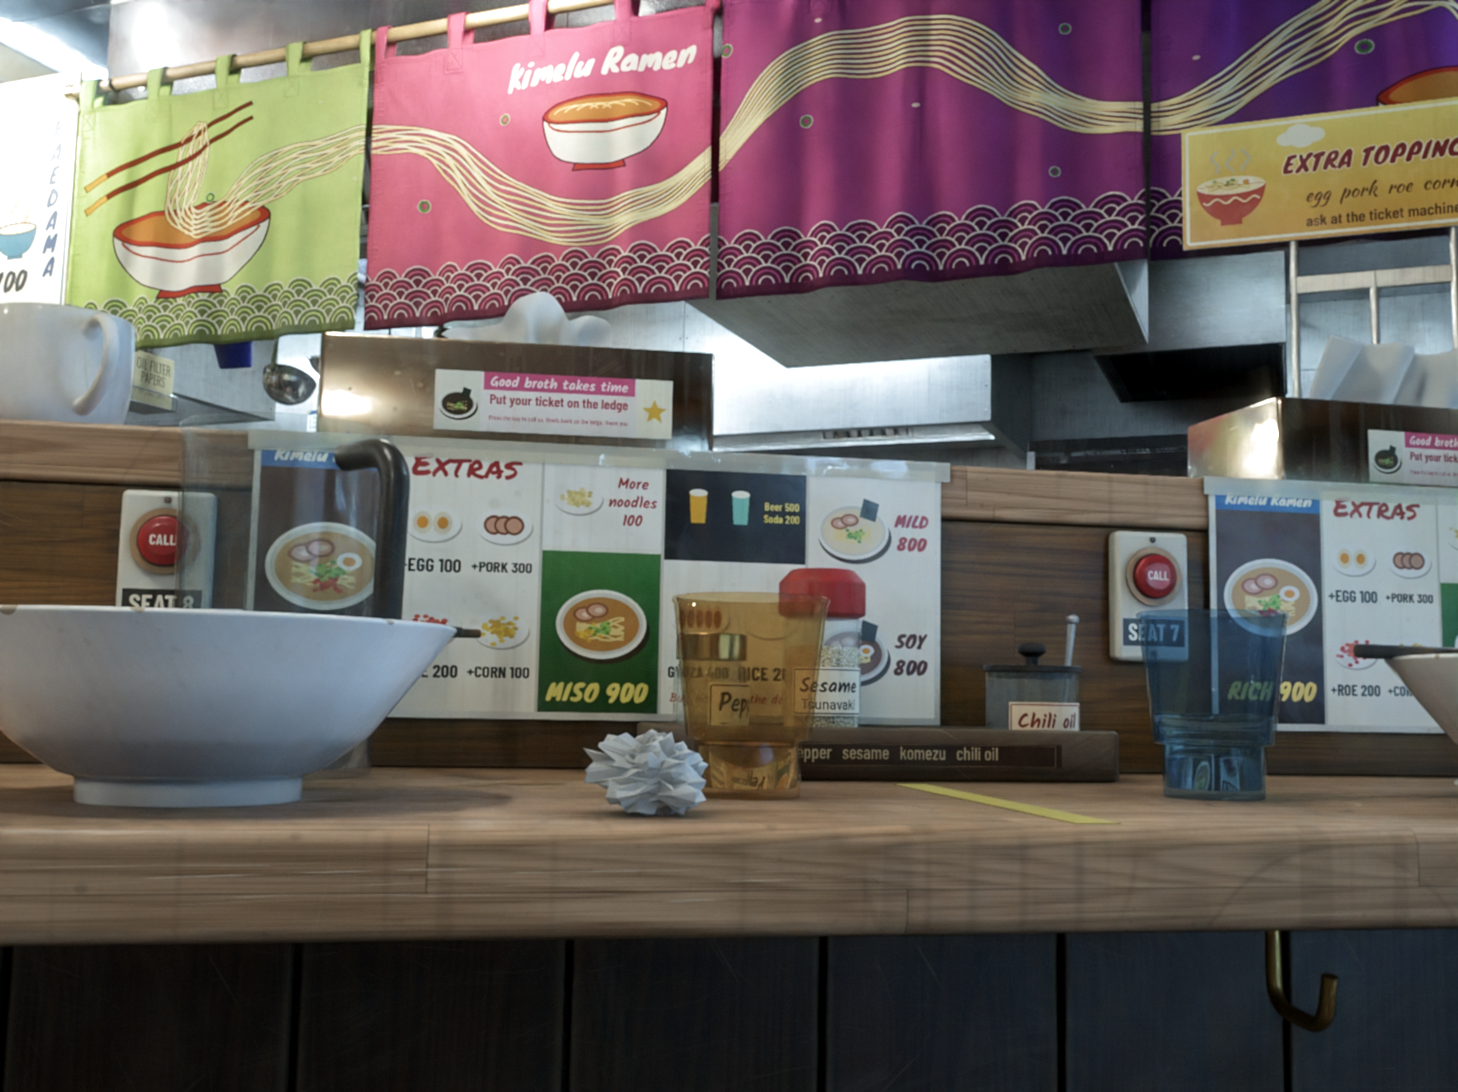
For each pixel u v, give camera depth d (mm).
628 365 929
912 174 2421
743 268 2522
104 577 848
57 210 3177
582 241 2636
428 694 870
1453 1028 913
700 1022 827
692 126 2590
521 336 976
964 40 2400
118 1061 768
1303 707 975
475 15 2790
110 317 889
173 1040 774
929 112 2429
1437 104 2091
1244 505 982
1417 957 914
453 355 912
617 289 2609
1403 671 744
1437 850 567
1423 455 1058
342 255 2842
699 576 907
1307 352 5498
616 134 2642
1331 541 991
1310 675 978
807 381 5314
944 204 2406
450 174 2767
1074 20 2366
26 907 471
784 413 5334
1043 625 953
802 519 924
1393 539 1000
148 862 479
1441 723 747
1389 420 1055
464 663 875
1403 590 998
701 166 2569
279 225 2906
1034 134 2350
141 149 3059
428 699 869
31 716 528
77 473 847
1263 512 984
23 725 534
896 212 2420
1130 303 3283
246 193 2925
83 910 474
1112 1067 869
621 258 2608
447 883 496
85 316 902
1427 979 913
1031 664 875
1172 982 882
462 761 875
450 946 806
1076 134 2343
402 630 556
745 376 5407
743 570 913
